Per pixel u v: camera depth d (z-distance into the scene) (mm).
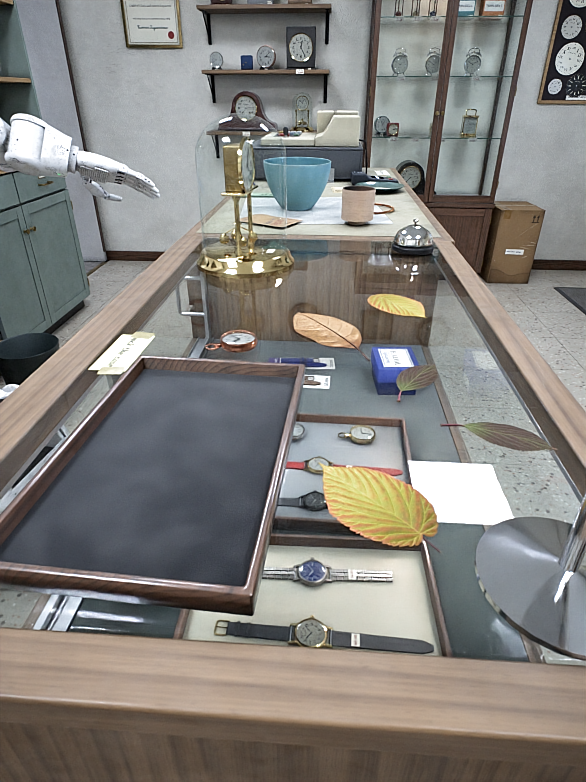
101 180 1109
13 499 367
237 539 353
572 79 3358
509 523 366
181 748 304
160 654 287
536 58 3327
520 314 3195
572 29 3223
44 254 2739
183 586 302
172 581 305
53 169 1032
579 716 259
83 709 265
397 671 279
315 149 1813
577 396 2323
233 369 560
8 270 2436
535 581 316
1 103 2730
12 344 2152
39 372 579
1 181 2353
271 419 484
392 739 259
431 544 355
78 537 355
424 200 3463
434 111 3191
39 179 2658
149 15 3349
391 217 1316
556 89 3392
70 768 328
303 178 1290
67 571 311
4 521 351
